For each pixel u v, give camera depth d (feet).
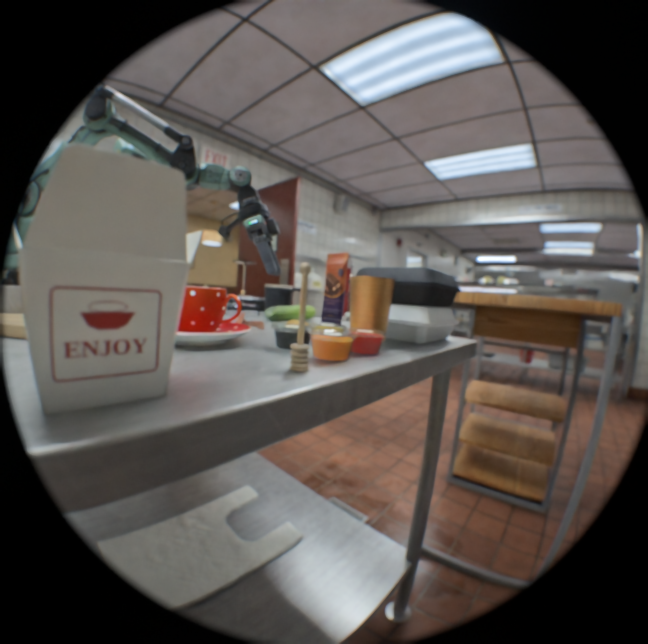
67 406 0.496
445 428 7.015
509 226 19.451
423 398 9.191
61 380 0.480
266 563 2.218
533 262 29.807
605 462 5.161
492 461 5.113
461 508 4.101
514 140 8.291
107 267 0.508
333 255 2.599
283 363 1.049
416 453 5.751
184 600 1.693
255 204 1.675
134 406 0.570
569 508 2.335
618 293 24.503
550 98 5.906
